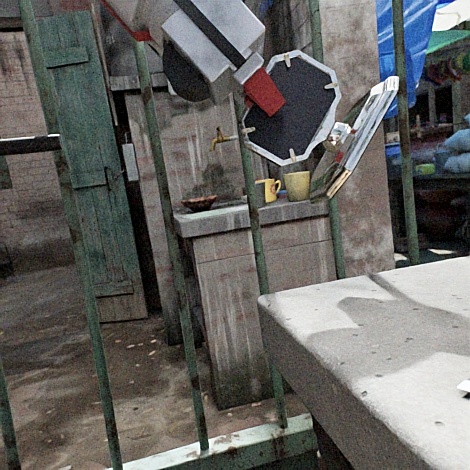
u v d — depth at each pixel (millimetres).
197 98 405
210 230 1750
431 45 5262
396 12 550
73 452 1746
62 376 2453
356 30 1768
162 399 2026
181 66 381
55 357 2738
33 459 1752
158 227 2537
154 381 2214
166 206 517
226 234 1781
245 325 1839
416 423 200
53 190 5957
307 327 323
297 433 571
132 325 3119
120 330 3053
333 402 270
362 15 1765
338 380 257
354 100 1796
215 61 363
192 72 381
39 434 1918
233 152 2579
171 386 2135
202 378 2166
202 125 2526
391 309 337
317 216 1853
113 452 536
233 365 1847
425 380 234
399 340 283
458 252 3851
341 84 1779
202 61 363
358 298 372
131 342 2793
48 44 2974
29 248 5978
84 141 3046
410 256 595
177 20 364
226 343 1831
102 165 3056
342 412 259
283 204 1809
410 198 580
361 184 1843
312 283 1881
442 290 365
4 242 5911
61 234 6036
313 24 531
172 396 2039
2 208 5859
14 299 4498
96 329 517
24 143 448
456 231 4697
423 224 4436
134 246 3119
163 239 2551
